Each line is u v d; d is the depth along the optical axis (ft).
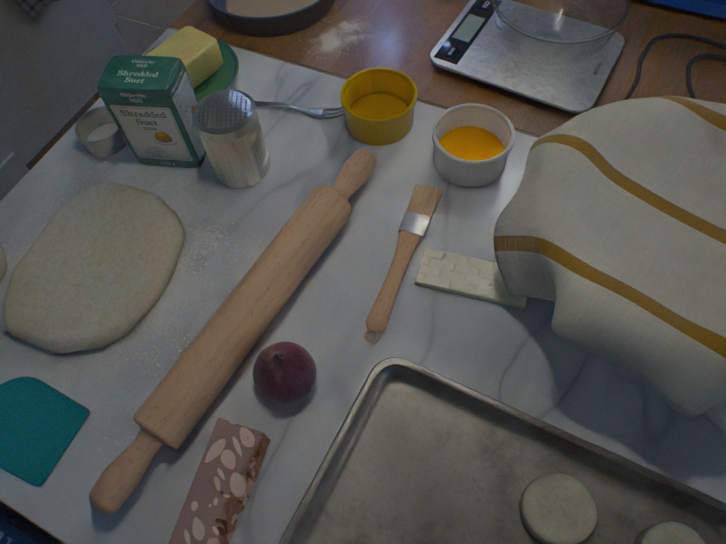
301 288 1.984
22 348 1.931
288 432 1.735
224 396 1.804
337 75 2.518
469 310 1.903
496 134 2.205
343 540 1.570
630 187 1.627
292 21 2.597
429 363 1.819
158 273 1.965
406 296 1.944
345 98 2.263
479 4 2.607
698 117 1.691
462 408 1.733
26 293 1.955
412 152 2.263
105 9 6.684
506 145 2.126
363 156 2.098
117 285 1.949
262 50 2.629
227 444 1.621
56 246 2.048
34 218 2.213
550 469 1.630
